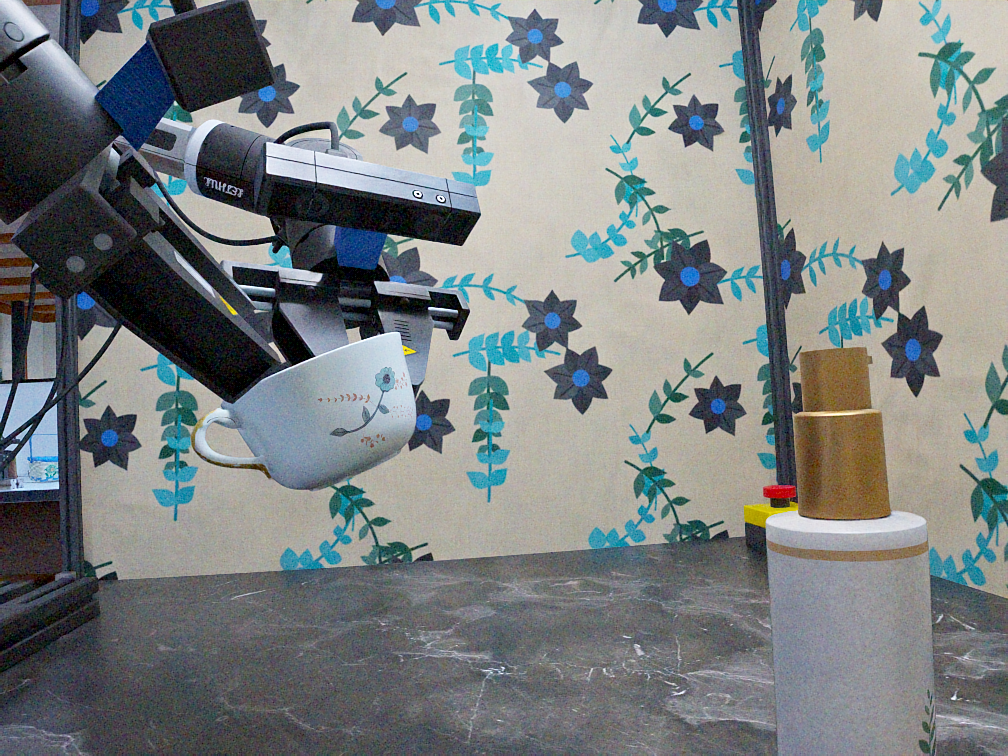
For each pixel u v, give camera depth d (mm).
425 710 439
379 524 905
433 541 911
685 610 626
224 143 484
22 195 218
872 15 726
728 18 997
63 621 628
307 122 927
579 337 946
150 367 888
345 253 396
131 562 871
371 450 305
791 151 915
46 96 212
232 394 261
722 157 983
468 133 948
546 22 969
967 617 545
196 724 429
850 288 802
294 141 494
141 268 237
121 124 235
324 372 292
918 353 691
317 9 937
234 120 917
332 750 389
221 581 839
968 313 620
